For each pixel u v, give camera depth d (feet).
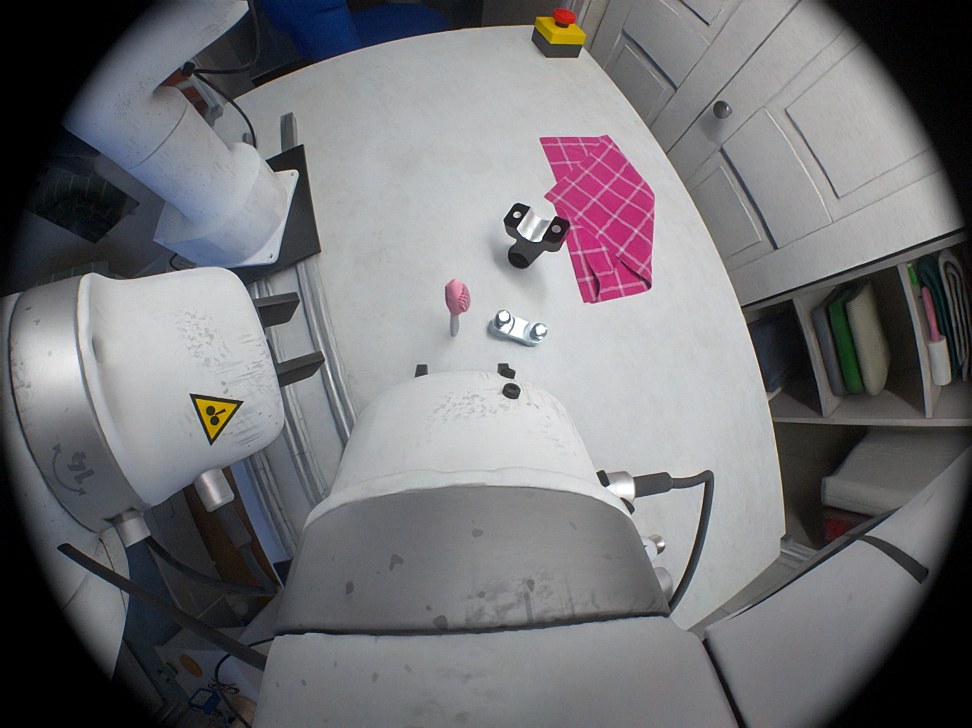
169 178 0.514
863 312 1.485
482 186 1.178
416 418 0.246
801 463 3.148
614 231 1.198
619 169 1.241
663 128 1.693
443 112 1.203
